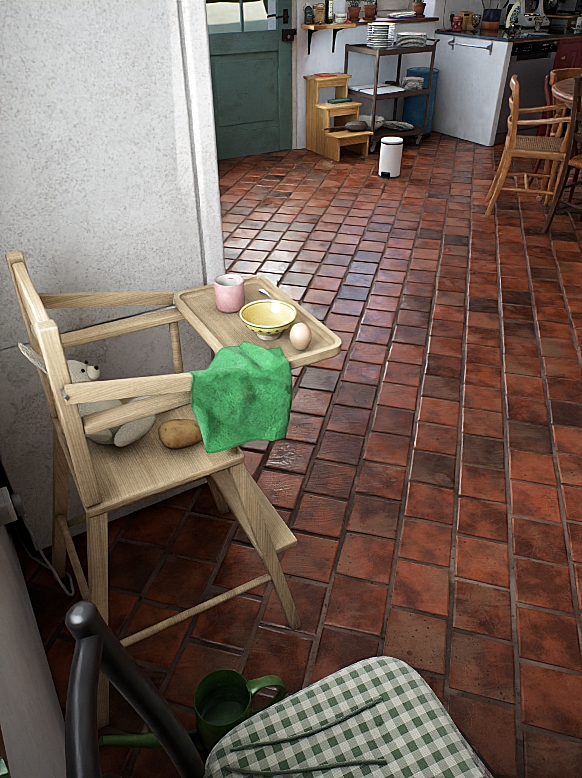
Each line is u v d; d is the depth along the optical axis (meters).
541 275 3.239
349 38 5.180
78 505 1.669
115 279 1.389
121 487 1.117
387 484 1.942
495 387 2.389
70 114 1.167
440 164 5.033
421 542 1.747
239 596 1.600
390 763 0.782
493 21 5.624
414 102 5.584
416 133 5.443
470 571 1.663
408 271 3.296
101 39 1.131
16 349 1.349
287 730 0.815
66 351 1.415
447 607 1.570
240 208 4.136
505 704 1.370
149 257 1.405
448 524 1.809
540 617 1.546
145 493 1.117
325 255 3.478
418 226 3.860
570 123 3.403
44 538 1.665
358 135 5.061
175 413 1.304
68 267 1.317
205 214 1.427
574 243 3.609
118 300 1.258
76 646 0.568
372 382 2.414
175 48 1.206
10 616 1.020
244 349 1.131
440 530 1.784
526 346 2.641
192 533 1.775
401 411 2.258
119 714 1.348
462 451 2.073
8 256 1.076
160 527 1.795
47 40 1.087
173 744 0.711
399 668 0.889
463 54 5.437
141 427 1.159
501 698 1.376
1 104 1.099
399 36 5.123
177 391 1.011
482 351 2.606
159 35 1.179
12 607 1.101
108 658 0.598
